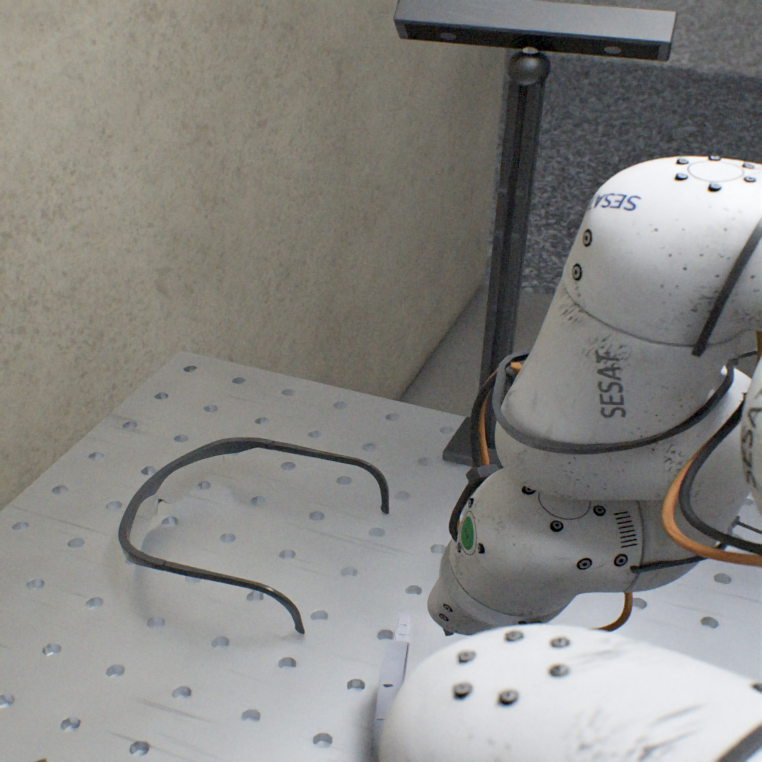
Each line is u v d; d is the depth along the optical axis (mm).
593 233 439
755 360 2336
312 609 824
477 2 706
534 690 261
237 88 1222
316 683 768
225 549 875
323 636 803
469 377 2275
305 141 1430
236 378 1071
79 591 837
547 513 562
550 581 573
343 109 1517
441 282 2242
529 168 774
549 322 485
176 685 765
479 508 584
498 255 828
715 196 416
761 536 893
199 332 1304
